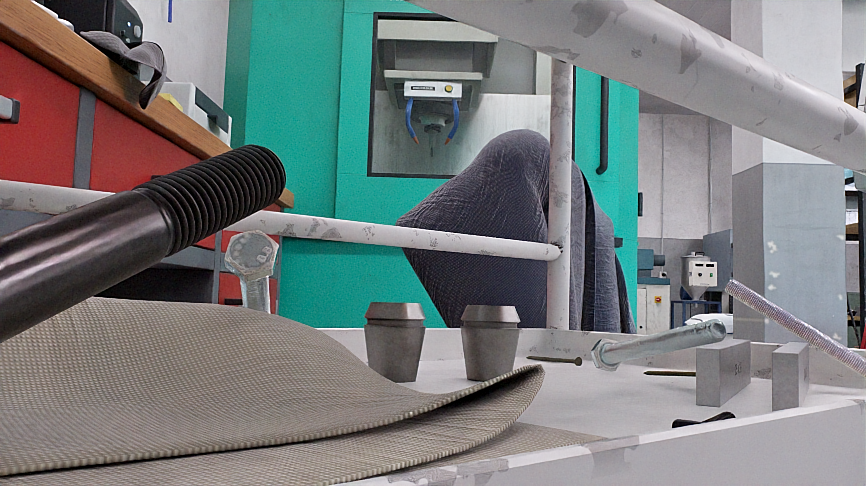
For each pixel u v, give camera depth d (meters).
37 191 0.340
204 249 1.249
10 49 0.676
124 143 0.923
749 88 0.130
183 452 0.152
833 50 3.788
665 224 7.937
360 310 1.964
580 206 0.988
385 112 2.929
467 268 0.771
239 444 0.160
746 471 0.127
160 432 0.172
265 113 2.015
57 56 0.722
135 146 0.956
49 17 0.705
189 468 0.144
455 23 2.454
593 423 0.252
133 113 0.934
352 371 0.254
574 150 1.960
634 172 2.075
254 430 0.179
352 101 1.980
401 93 2.558
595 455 0.099
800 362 0.306
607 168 1.956
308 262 1.977
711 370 0.306
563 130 0.597
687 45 0.115
